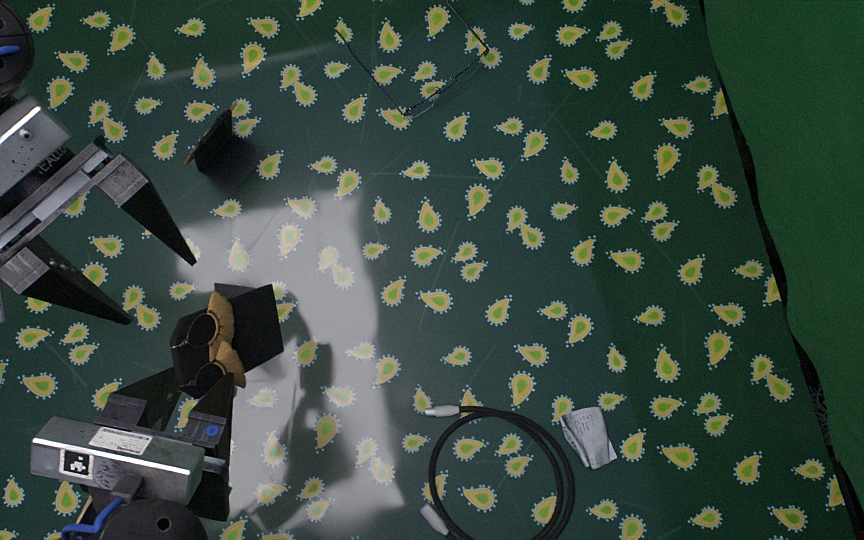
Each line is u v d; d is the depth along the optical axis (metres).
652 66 1.085
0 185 0.517
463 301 1.040
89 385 1.027
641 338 1.032
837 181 0.884
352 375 1.027
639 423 1.017
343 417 1.019
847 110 0.847
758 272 1.044
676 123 1.074
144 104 1.080
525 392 1.023
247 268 1.048
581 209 1.057
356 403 1.022
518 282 1.044
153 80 1.085
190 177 1.066
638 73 1.084
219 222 1.057
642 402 1.021
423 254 1.050
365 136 1.073
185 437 0.583
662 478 1.007
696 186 1.061
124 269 1.048
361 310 1.039
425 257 1.049
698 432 1.015
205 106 1.080
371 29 1.095
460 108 1.078
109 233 1.055
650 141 1.070
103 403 1.023
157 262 1.049
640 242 1.051
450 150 1.070
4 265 0.577
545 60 1.087
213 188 1.064
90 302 0.622
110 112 1.079
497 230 1.054
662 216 1.056
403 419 1.019
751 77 1.013
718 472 1.008
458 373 1.027
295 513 1.003
